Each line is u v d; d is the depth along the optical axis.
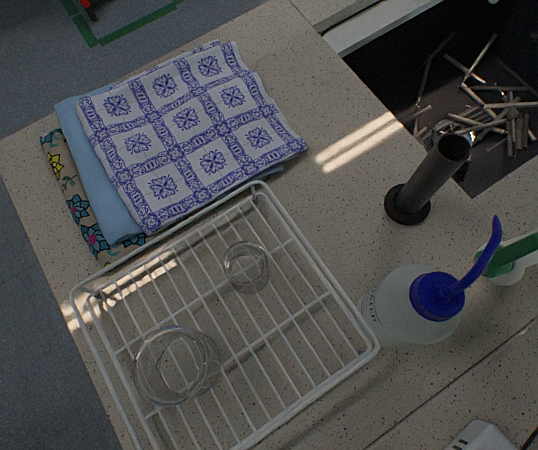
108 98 0.547
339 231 0.507
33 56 1.800
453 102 0.855
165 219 0.487
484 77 0.875
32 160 0.563
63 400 1.287
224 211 0.524
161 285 0.492
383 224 0.508
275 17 0.638
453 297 0.306
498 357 0.448
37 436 1.253
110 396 0.450
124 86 0.550
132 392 0.434
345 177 0.534
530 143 0.814
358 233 0.505
